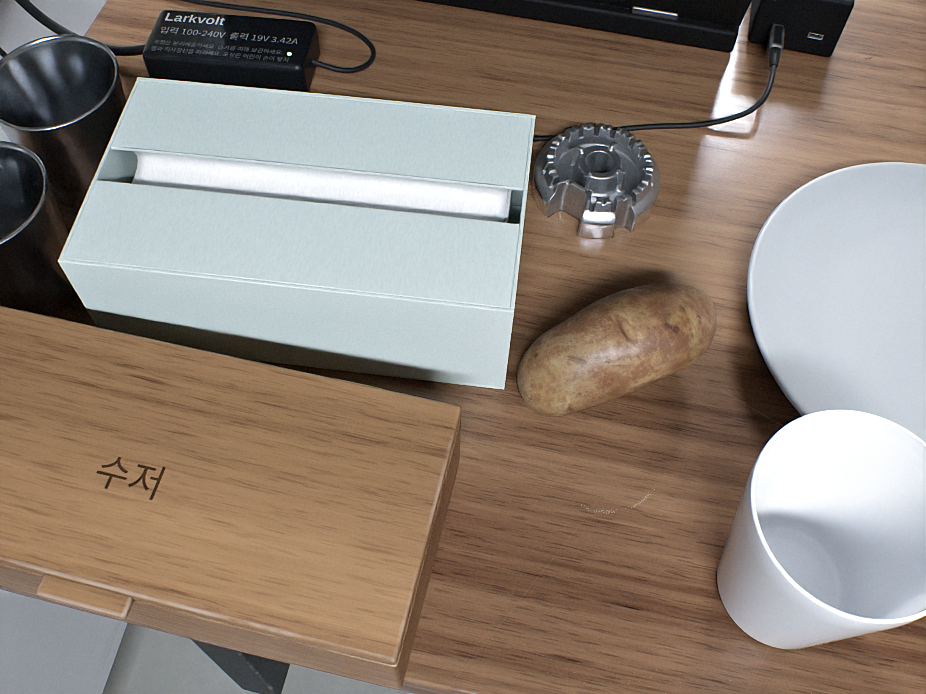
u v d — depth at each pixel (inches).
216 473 15.32
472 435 18.35
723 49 23.94
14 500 15.00
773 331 18.91
